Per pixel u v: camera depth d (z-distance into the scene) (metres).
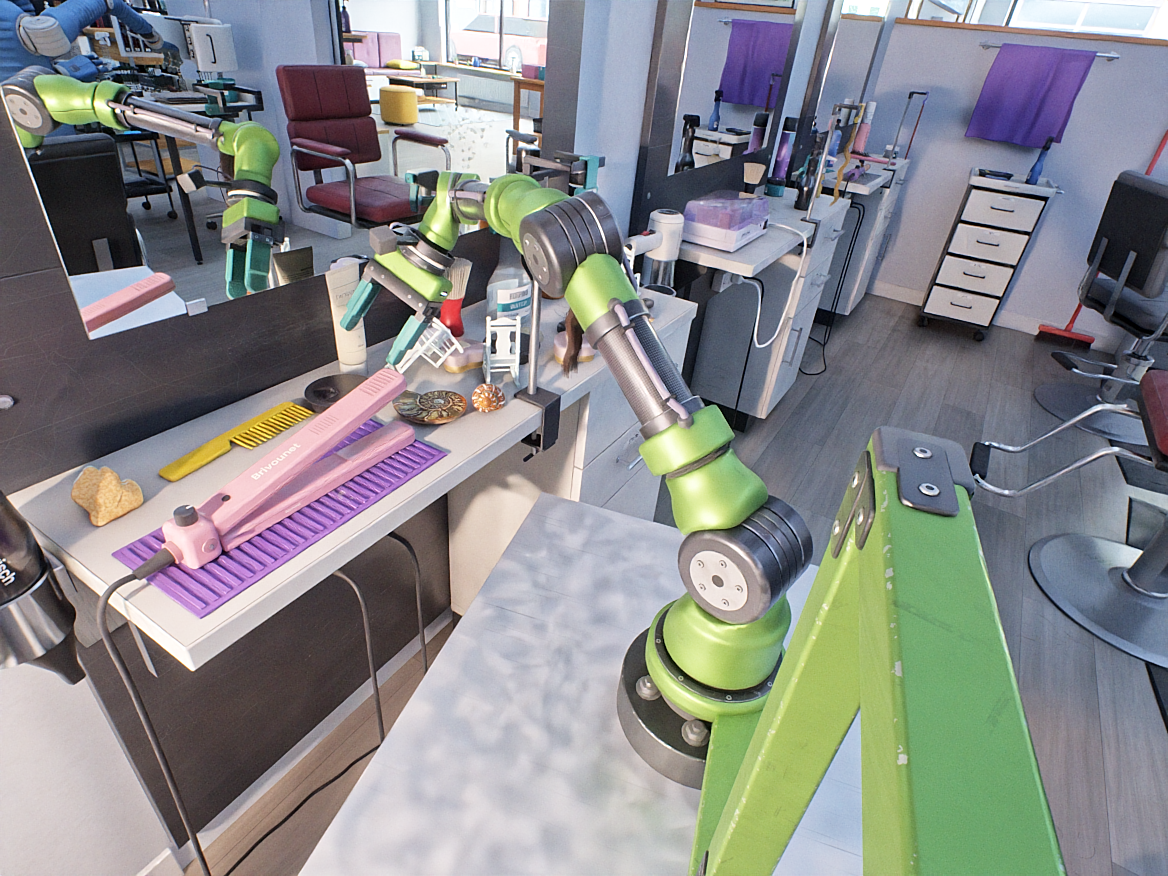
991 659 0.156
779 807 0.335
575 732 0.634
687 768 0.583
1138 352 2.864
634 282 0.574
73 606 0.677
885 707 0.151
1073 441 2.787
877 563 0.194
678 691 0.572
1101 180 3.415
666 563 0.846
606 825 0.563
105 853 1.002
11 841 0.863
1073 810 1.396
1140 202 2.548
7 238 0.613
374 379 0.764
